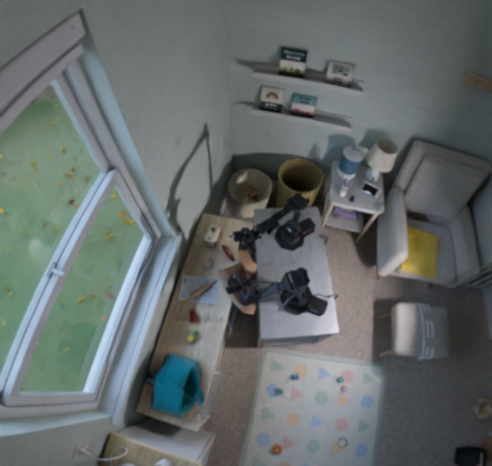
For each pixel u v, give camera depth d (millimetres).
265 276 1796
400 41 1394
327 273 1807
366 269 2448
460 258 1973
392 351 1836
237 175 2641
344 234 2633
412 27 1298
